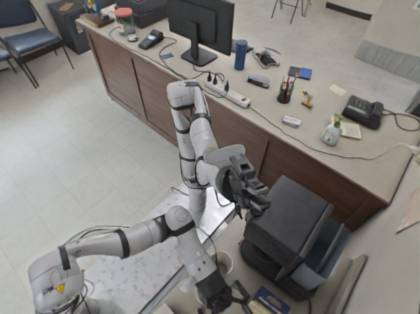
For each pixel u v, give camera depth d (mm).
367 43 3384
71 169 2379
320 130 1390
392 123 1432
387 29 3153
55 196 2202
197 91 829
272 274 956
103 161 2438
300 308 919
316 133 1376
